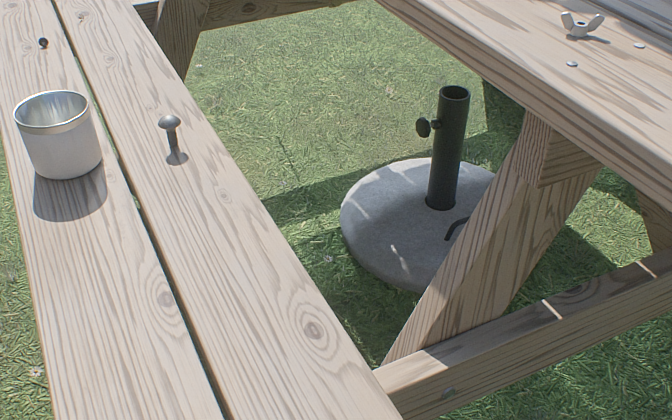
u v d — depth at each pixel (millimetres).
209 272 725
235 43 2167
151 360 633
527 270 688
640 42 527
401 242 1321
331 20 2304
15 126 962
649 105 451
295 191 1549
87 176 865
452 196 1364
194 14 1433
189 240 766
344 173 1602
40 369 1140
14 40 1186
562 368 1150
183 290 704
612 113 444
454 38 570
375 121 1786
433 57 2061
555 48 520
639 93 464
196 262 737
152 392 605
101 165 884
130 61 1119
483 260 639
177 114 984
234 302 690
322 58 2079
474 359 678
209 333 658
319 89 1925
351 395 600
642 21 561
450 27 571
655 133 424
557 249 1386
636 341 1195
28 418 1083
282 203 1514
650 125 432
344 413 586
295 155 1664
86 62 1117
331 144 1701
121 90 1042
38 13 1279
